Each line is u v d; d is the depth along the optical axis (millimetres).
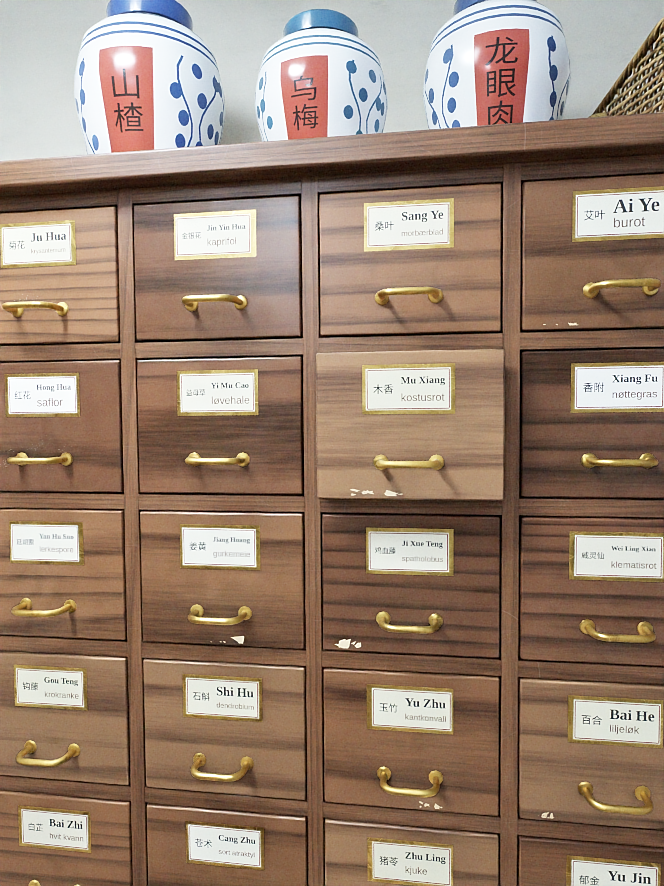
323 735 685
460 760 655
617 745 631
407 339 645
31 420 708
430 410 613
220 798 699
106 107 791
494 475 607
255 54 1054
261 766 687
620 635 595
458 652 650
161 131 800
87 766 718
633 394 613
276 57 758
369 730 668
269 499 675
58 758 723
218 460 644
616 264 610
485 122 741
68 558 708
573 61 982
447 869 661
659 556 616
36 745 726
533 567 635
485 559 642
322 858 684
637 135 581
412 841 666
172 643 700
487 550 641
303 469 673
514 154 602
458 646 650
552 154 603
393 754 665
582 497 626
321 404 629
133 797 713
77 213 689
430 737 658
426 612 653
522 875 651
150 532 694
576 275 616
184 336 678
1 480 717
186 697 695
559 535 630
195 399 678
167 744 702
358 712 668
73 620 712
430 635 653
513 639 643
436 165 627
